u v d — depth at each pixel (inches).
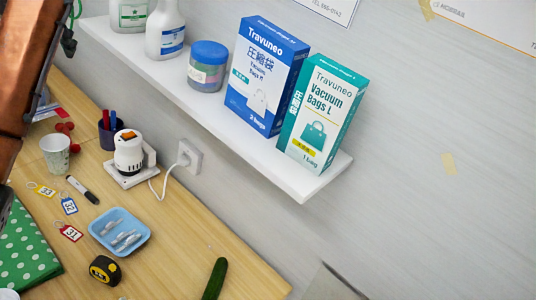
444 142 24.25
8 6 18.61
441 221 26.42
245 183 39.58
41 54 19.16
